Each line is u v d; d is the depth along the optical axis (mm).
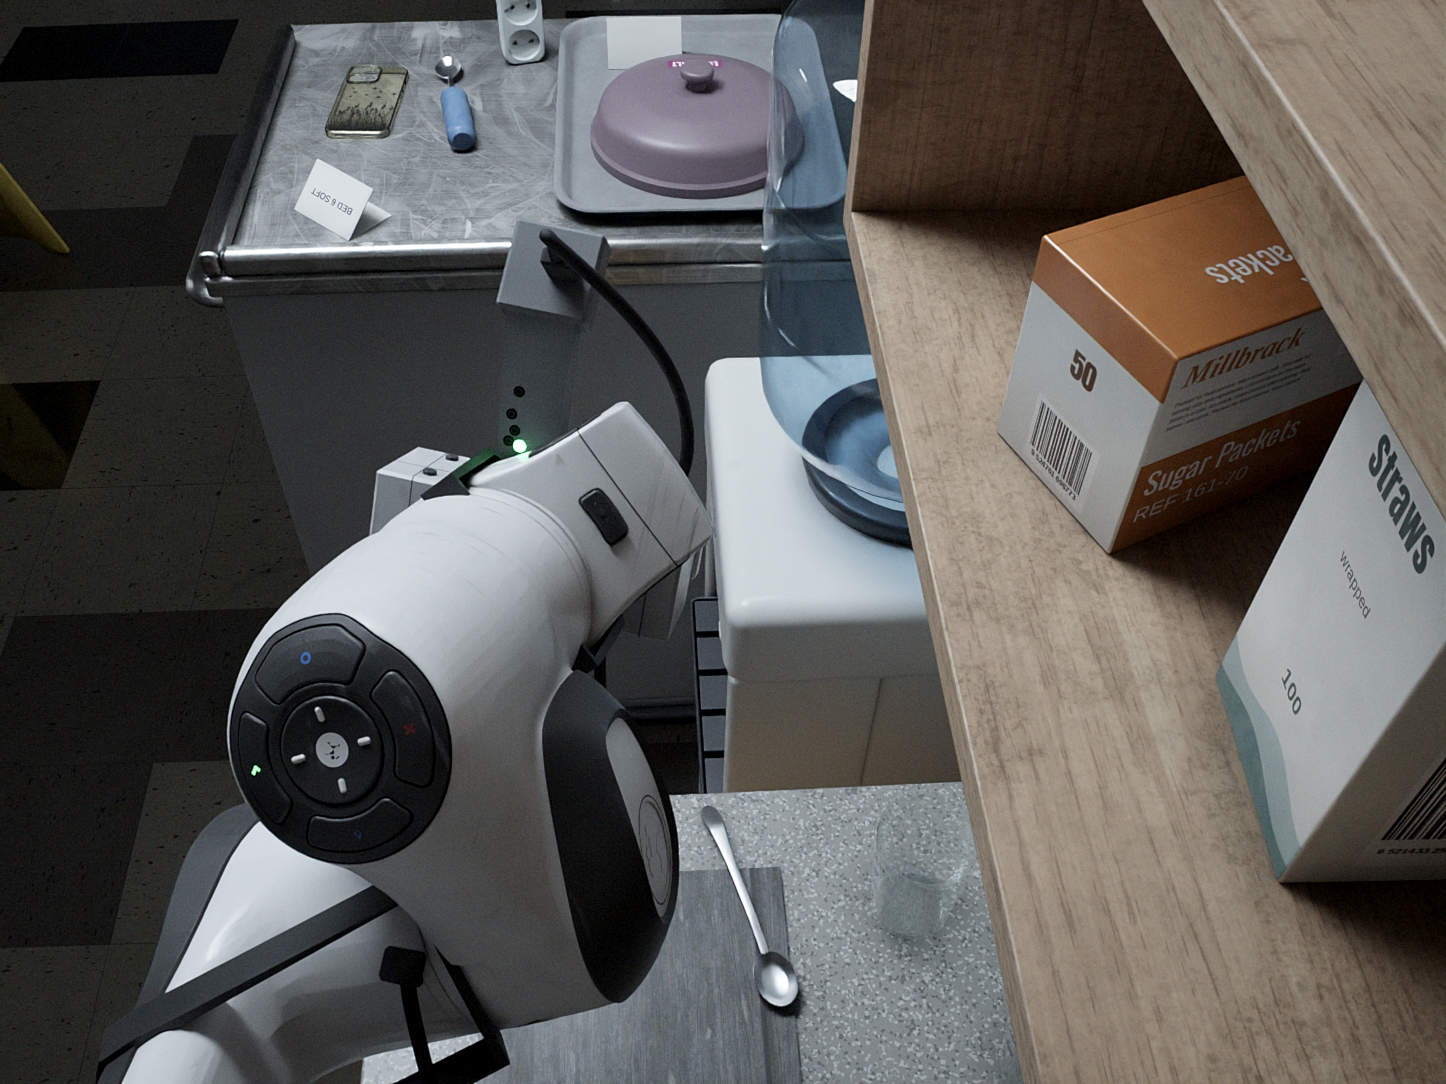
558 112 1512
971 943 925
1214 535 471
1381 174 206
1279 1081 342
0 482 2449
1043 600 449
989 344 538
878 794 1004
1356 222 199
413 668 370
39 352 2696
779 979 900
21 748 2066
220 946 429
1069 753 409
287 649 376
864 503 1051
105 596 2274
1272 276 425
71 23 3630
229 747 383
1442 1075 343
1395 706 316
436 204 1425
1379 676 323
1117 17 534
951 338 540
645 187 1436
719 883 948
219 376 2656
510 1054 863
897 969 911
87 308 2793
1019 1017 360
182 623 2239
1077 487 466
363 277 1343
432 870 388
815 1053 871
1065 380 451
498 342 1431
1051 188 595
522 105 1562
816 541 1052
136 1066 382
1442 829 358
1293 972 362
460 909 402
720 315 1422
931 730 1132
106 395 2613
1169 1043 348
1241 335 404
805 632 1018
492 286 1362
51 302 2805
